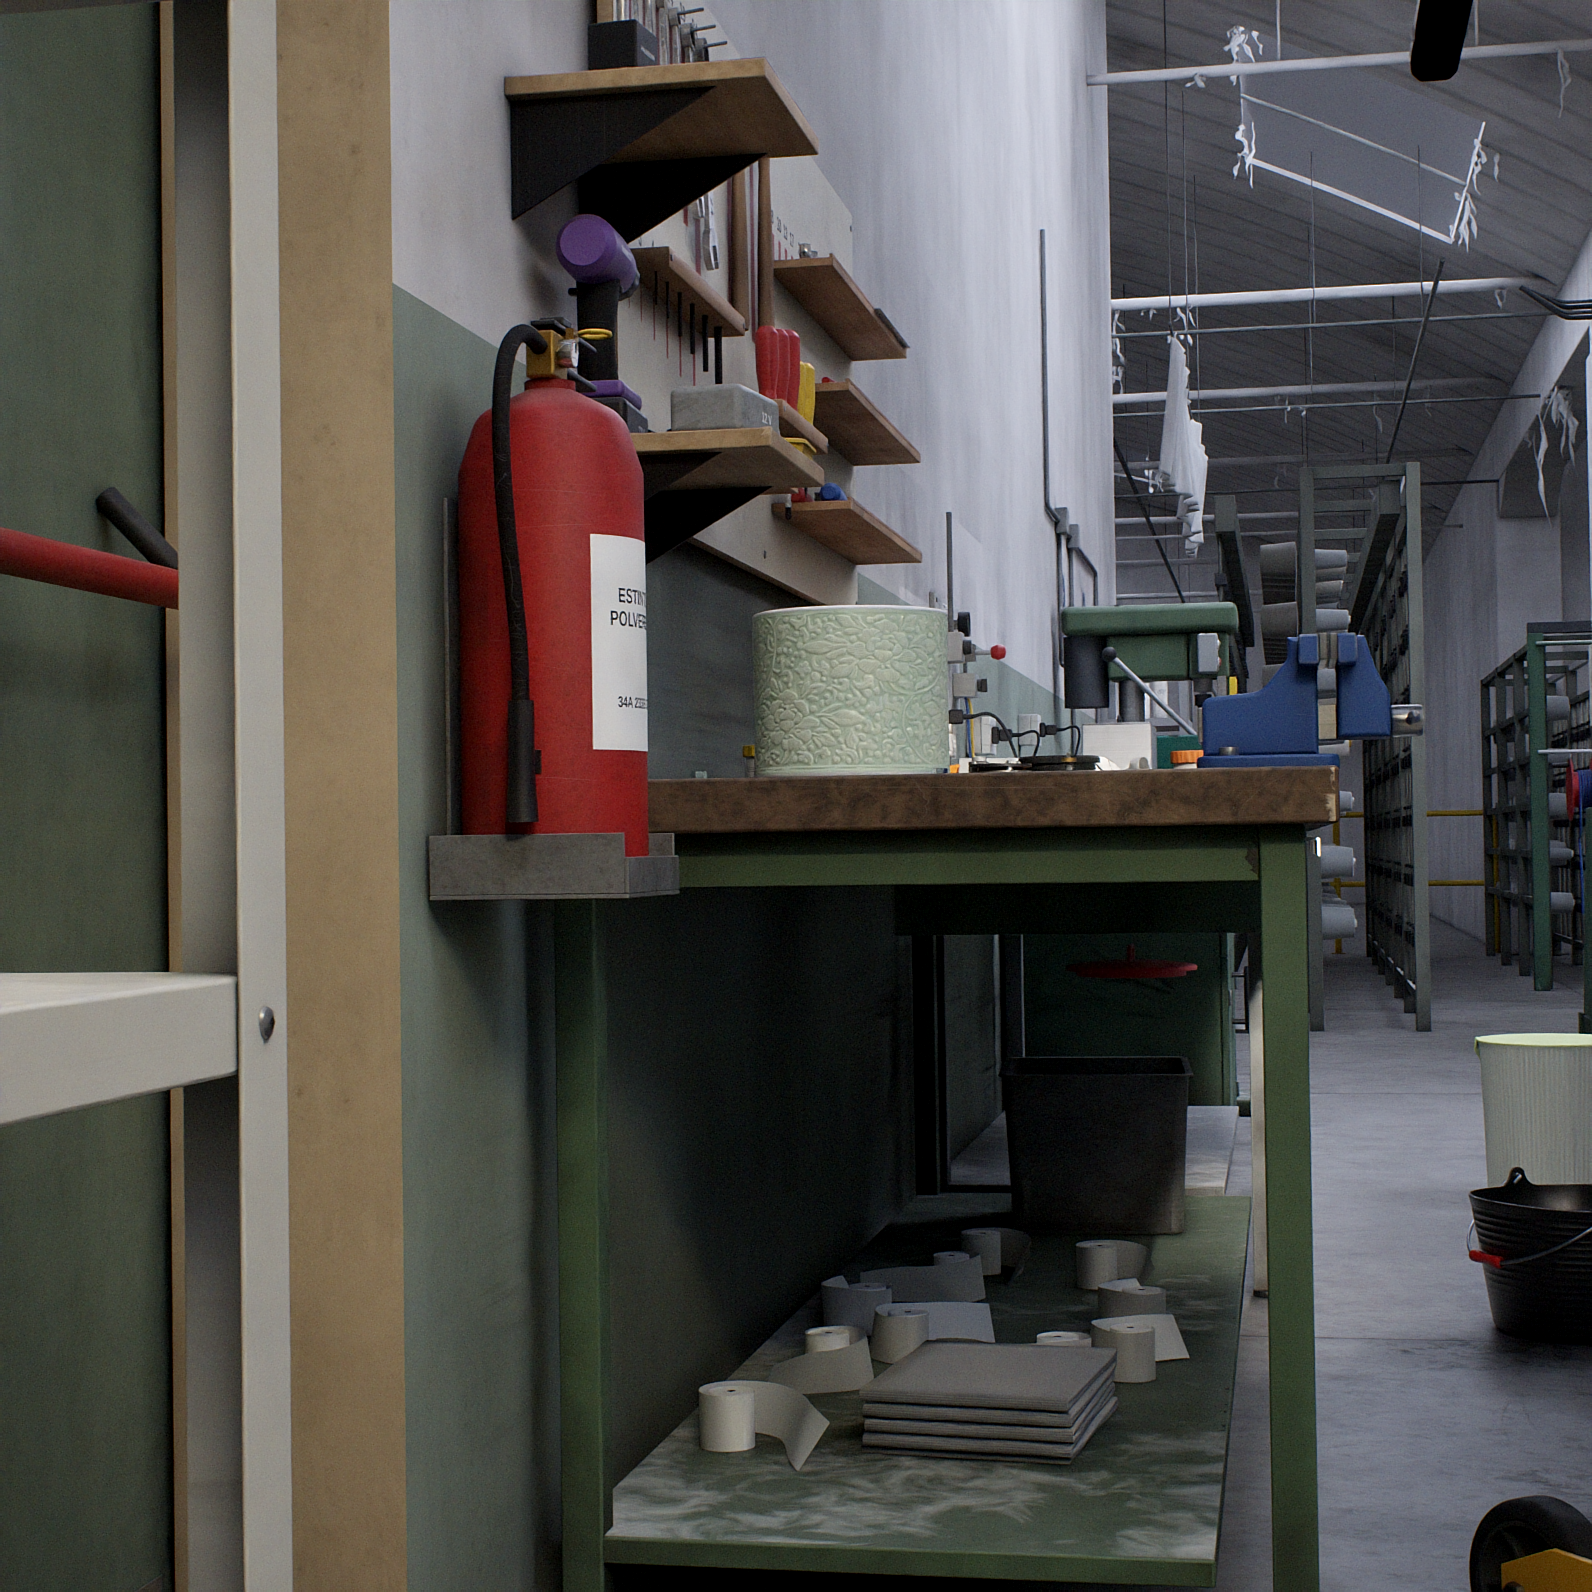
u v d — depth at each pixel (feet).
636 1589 9.021
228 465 2.651
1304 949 7.350
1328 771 7.249
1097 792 7.375
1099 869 7.484
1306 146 43.960
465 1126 7.252
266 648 2.598
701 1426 8.839
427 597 7.015
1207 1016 20.364
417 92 7.012
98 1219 6.492
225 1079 2.639
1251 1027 15.269
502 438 6.723
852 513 11.353
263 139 2.615
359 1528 6.736
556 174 7.823
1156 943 20.454
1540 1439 11.550
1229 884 10.606
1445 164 41.215
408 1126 6.784
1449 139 39.789
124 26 6.769
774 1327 11.495
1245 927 10.590
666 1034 9.608
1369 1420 11.976
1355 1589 9.289
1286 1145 7.349
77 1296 6.372
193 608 2.656
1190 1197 14.867
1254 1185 15.248
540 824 6.919
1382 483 36.291
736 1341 10.709
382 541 6.775
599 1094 7.779
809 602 12.684
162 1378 6.841
